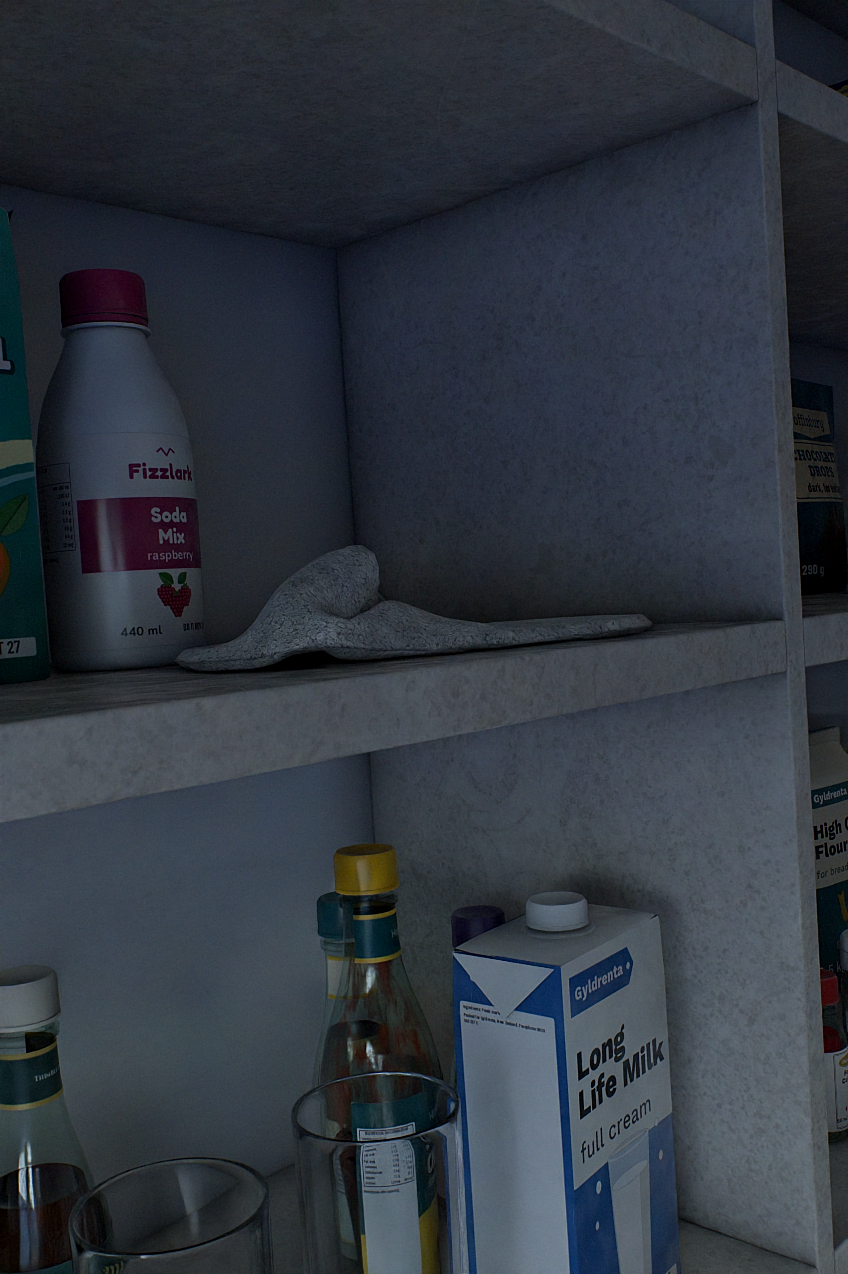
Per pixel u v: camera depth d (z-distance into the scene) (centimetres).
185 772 34.9
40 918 64.5
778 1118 62.2
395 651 47.0
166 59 50.0
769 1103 62.5
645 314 63.9
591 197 65.6
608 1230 54.7
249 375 74.8
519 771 72.2
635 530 65.3
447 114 57.7
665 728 65.0
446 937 77.4
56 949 65.1
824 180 71.5
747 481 60.6
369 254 77.4
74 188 64.6
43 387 65.0
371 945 57.4
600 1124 54.3
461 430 73.3
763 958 62.1
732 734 62.3
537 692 46.2
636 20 51.3
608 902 68.5
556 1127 52.7
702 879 64.2
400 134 59.9
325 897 64.5
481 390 71.9
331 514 79.3
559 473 68.5
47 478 52.9
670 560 64.0
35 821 64.4
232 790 73.5
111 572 52.2
